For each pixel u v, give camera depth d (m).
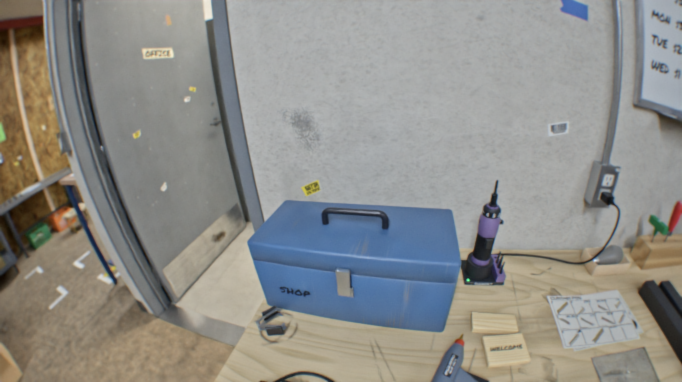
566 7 0.344
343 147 0.626
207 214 1.868
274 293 0.502
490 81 0.475
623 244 0.521
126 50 1.052
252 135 0.669
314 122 0.615
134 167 1.233
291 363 0.406
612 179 0.431
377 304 0.436
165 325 1.366
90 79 0.892
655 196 0.428
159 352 1.182
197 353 1.204
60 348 1.034
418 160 0.595
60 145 0.885
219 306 1.526
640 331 0.281
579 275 0.475
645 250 0.406
